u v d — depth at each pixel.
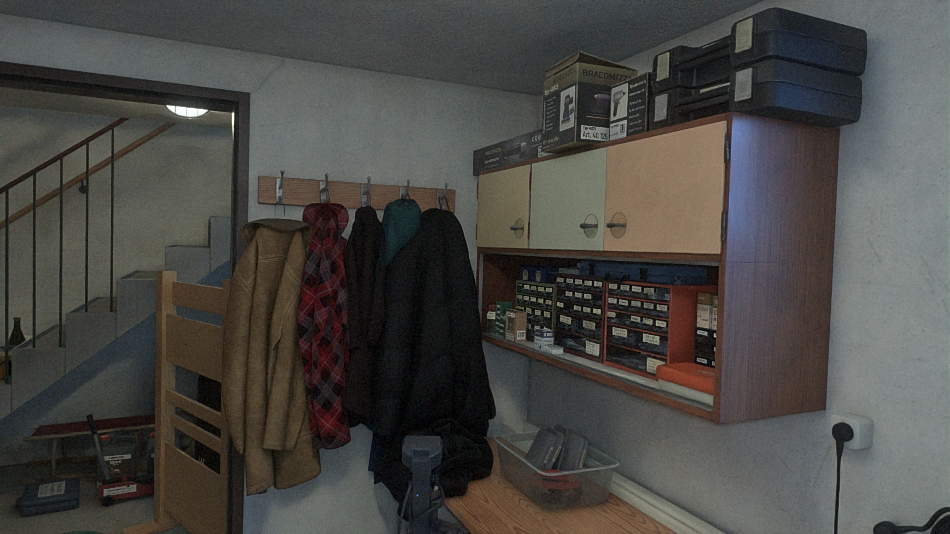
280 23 1.803
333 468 2.273
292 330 2.065
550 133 1.745
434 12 1.682
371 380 2.124
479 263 2.305
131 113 3.188
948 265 1.155
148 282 3.393
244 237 2.083
